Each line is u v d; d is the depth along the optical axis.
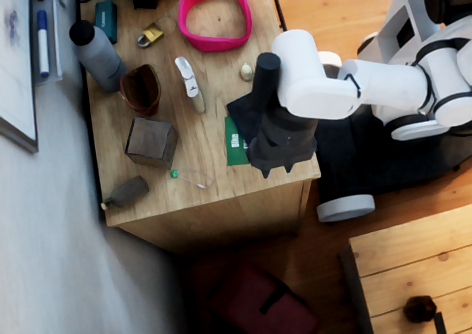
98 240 1.013
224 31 1.138
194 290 1.823
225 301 1.373
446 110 0.773
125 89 1.035
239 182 1.047
